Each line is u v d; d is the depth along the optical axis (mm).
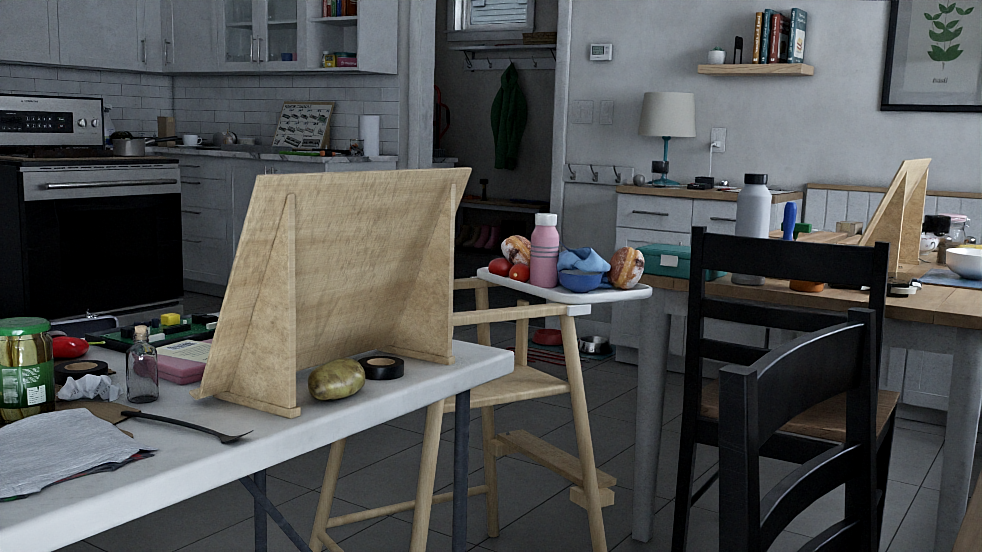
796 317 2006
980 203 3736
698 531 2569
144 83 6314
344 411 1199
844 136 4022
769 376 914
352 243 1282
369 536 2476
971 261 2338
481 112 8308
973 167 3757
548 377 2046
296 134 5720
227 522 2535
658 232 4135
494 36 8115
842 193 4032
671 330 4168
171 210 4238
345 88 5601
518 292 6179
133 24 5837
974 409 1986
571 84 4738
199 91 6351
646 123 4235
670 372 4251
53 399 1120
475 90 8314
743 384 825
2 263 3801
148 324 1561
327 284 1283
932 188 3852
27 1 5254
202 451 1034
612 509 2700
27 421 1046
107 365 1295
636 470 2474
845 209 4035
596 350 4531
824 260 1952
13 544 832
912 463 3158
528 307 1916
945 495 2044
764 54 3987
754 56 4020
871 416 1151
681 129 4182
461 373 1414
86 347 1416
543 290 2014
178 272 4312
